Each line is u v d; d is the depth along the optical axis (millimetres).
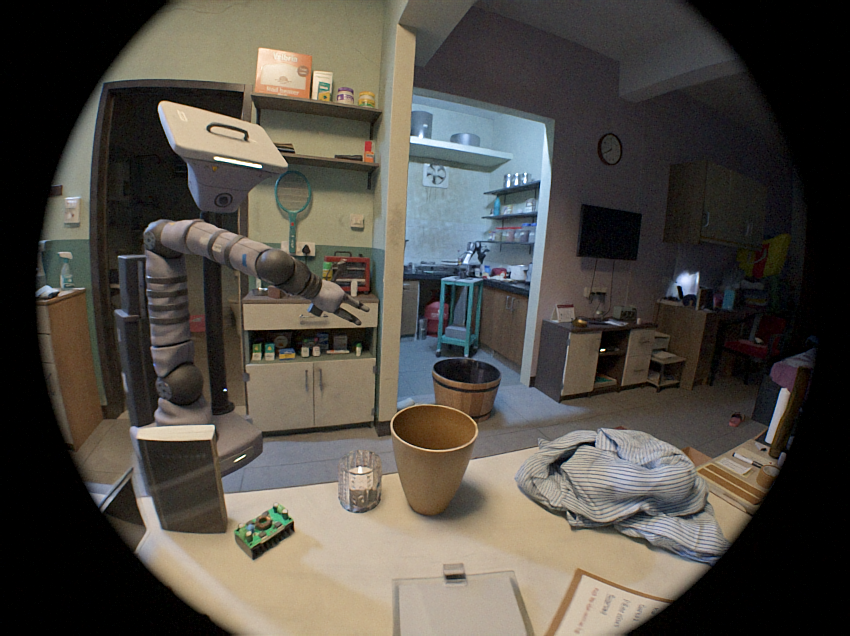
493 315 3641
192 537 457
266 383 1886
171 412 778
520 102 2489
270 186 2026
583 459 592
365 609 387
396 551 486
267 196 2030
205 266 950
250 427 960
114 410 1887
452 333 3561
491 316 3680
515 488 644
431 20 1679
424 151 4075
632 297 3224
